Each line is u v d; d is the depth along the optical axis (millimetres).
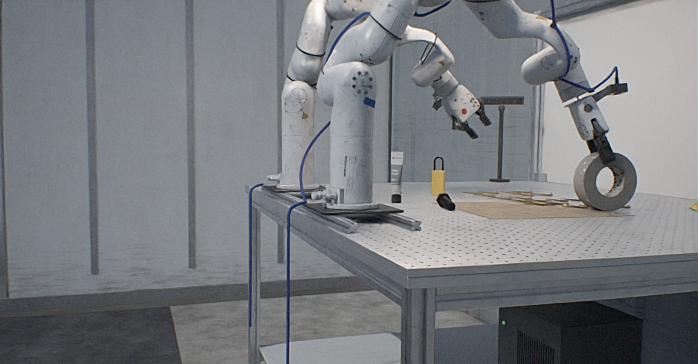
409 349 922
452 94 2118
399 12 1398
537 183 2582
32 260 4109
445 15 3985
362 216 1470
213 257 4477
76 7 4080
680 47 1999
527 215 1517
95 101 4159
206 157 4409
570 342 1609
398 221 1322
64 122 4109
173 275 4399
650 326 2438
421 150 4340
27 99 4030
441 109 4050
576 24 2482
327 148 4681
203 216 4433
